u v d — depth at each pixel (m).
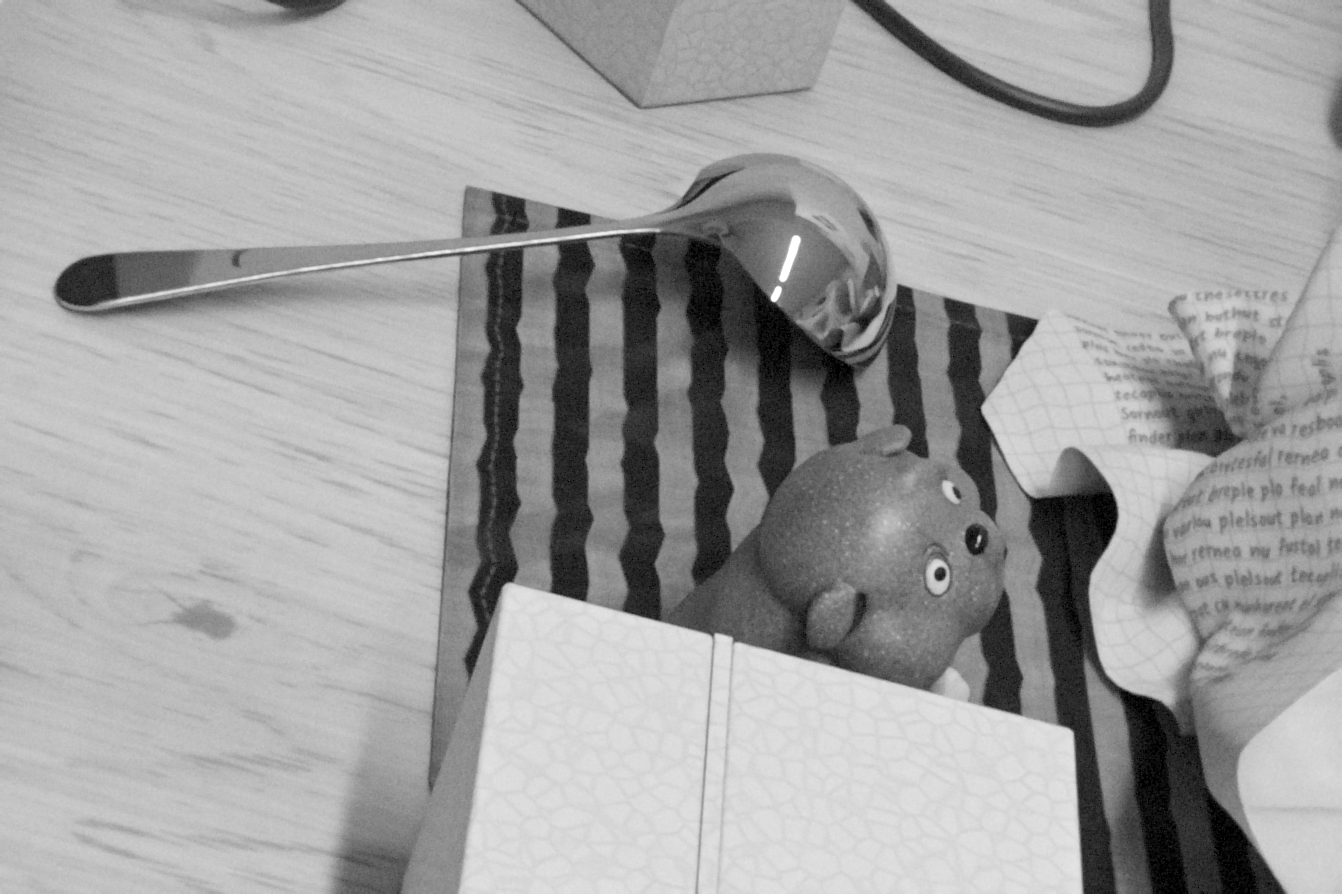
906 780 0.441
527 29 0.669
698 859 0.420
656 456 0.574
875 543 0.477
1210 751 0.508
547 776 0.422
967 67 0.700
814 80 0.680
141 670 0.501
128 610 0.510
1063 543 0.589
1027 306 0.645
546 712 0.431
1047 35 0.729
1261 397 0.583
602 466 0.568
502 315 0.593
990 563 0.489
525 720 0.429
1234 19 0.759
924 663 0.482
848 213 0.592
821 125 0.674
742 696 0.444
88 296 0.559
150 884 0.470
